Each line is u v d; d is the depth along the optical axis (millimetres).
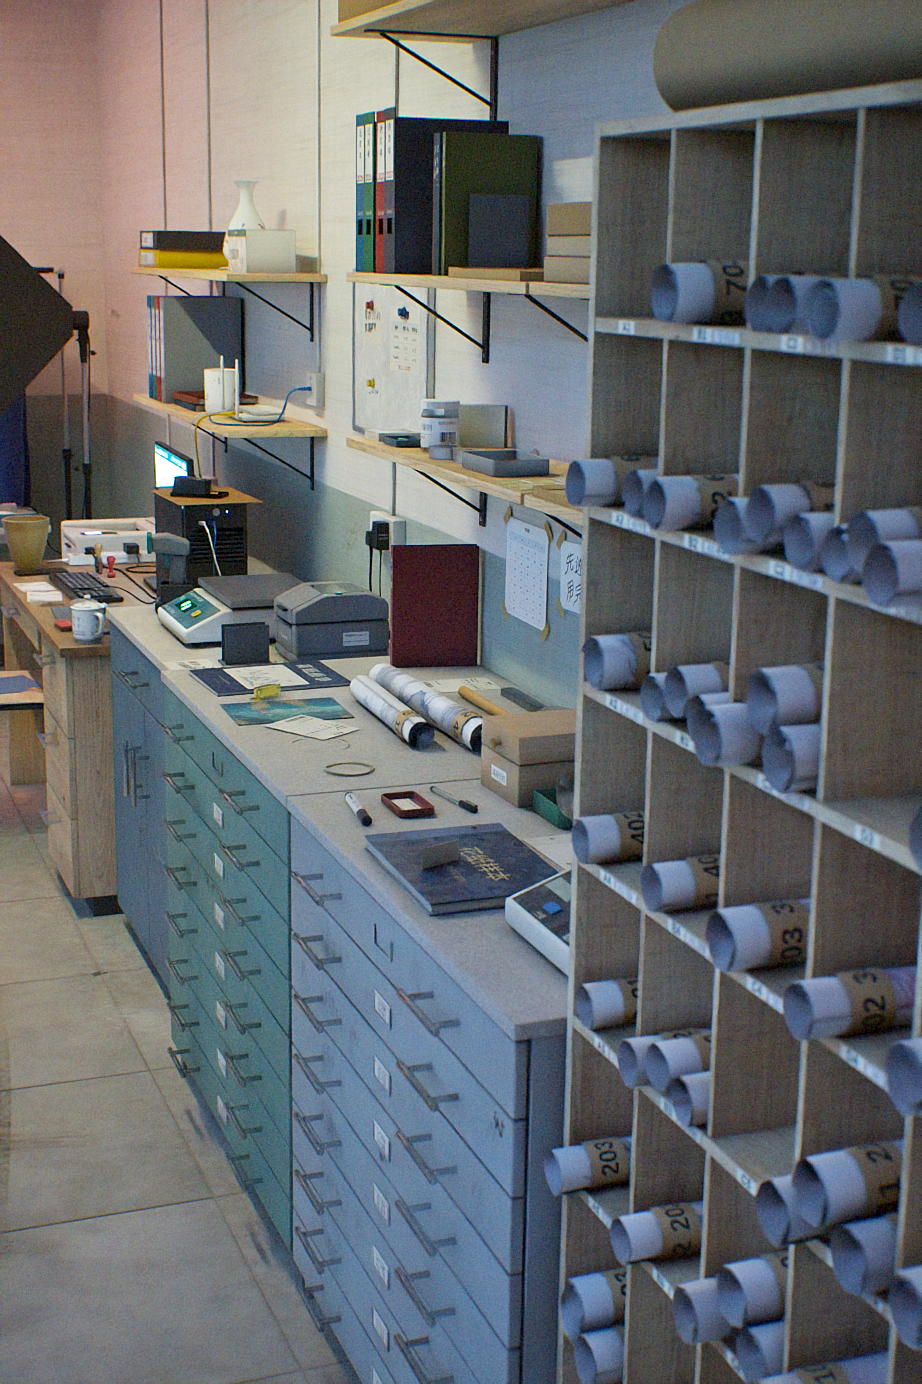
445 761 3265
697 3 1866
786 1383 1714
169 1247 3397
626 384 2013
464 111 3909
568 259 2883
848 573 1540
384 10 3430
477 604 3985
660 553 1887
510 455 3459
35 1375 3007
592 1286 2150
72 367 7854
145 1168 3686
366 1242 2801
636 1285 2076
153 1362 3047
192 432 6474
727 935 1782
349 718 3553
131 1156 3733
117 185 7419
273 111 5258
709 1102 1864
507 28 3569
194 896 3786
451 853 2667
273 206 5323
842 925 1663
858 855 1653
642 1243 1988
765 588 1749
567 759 3011
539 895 2437
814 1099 1695
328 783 3120
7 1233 3437
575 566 3527
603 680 2002
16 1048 4225
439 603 3969
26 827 5827
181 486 5019
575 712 3139
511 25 3520
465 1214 2376
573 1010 2162
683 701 1852
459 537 4105
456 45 3926
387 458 3710
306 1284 3236
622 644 2011
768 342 1653
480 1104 2297
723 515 1704
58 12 7529
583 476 1996
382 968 2635
